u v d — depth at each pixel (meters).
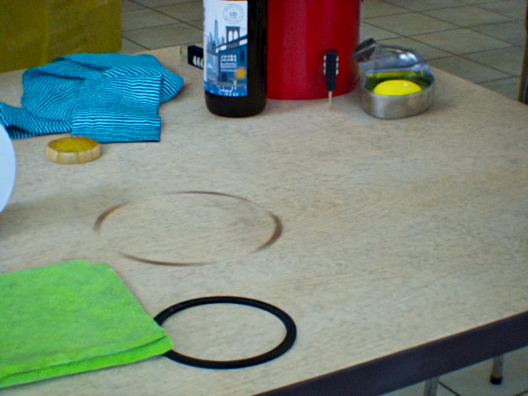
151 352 0.695
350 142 1.052
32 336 0.700
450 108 1.148
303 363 0.693
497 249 0.843
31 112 1.110
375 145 1.046
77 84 1.188
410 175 0.978
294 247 0.845
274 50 1.151
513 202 0.925
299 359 0.698
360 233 0.868
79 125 1.074
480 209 0.912
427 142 1.054
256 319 0.744
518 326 0.752
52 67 1.225
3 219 0.887
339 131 1.080
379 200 0.927
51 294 0.753
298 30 1.140
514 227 0.880
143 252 0.835
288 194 0.938
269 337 0.722
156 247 0.843
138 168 0.989
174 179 0.966
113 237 0.859
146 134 1.062
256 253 0.835
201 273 0.805
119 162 1.002
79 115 1.079
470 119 1.117
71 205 0.914
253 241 0.854
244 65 1.088
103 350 0.681
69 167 0.991
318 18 1.140
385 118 1.112
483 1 5.010
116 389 0.664
